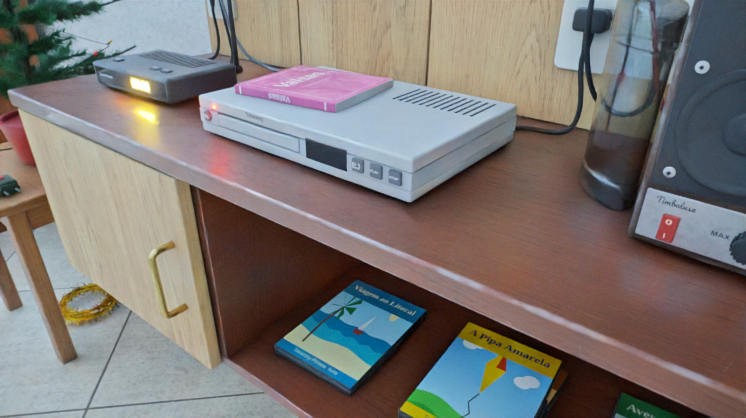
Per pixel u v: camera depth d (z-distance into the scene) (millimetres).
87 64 1102
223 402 1021
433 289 368
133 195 636
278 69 898
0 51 963
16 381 1065
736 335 300
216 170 507
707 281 348
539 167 520
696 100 324
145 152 565
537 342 725
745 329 305
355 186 477
